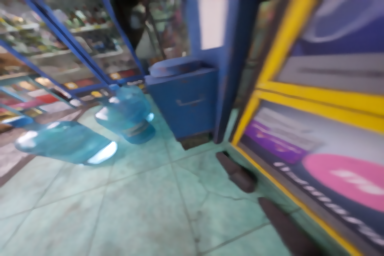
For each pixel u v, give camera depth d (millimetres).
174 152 647
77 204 486
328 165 205
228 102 352
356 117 141
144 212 416
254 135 363
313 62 159
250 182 399
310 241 284
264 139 328
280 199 378
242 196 405
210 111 420
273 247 295
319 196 251
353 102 137
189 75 281
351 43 125
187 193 446
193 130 500
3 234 435
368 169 160
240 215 361
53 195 544
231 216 363
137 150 718
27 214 486
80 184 571
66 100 1756
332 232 254
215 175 488
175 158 608
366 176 165
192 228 355
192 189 455
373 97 123
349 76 137
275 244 299
